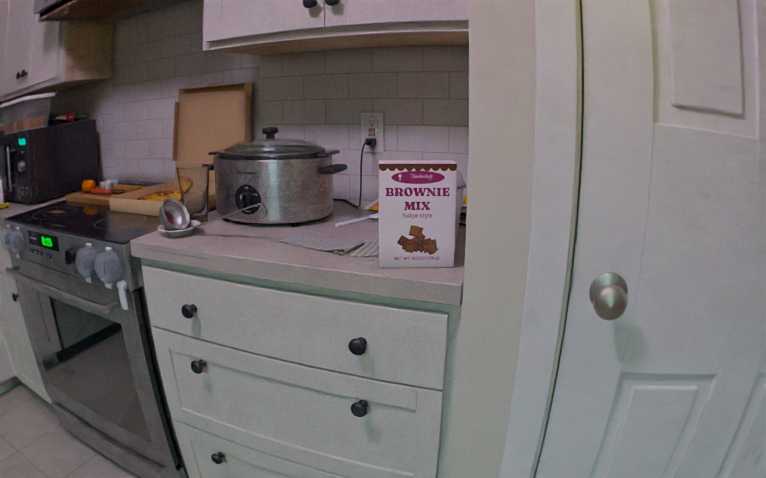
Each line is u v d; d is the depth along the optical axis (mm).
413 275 891
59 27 1493
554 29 651
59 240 1206
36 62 1591
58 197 1703
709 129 618
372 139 1459
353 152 1523
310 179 1210
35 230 1257
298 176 1195
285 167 1182
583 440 785
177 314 1115
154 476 1345
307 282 950
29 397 1761
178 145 1708
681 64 607
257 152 1196
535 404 787
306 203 1218
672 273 677
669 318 691
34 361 1544
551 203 710
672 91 624
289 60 1528
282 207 1203
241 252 1026
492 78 715
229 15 1226
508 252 766
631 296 709
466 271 796
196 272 1088
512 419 808
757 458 660
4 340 1703
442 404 928
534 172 710
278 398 1072
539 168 706
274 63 1549
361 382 972
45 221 1304
